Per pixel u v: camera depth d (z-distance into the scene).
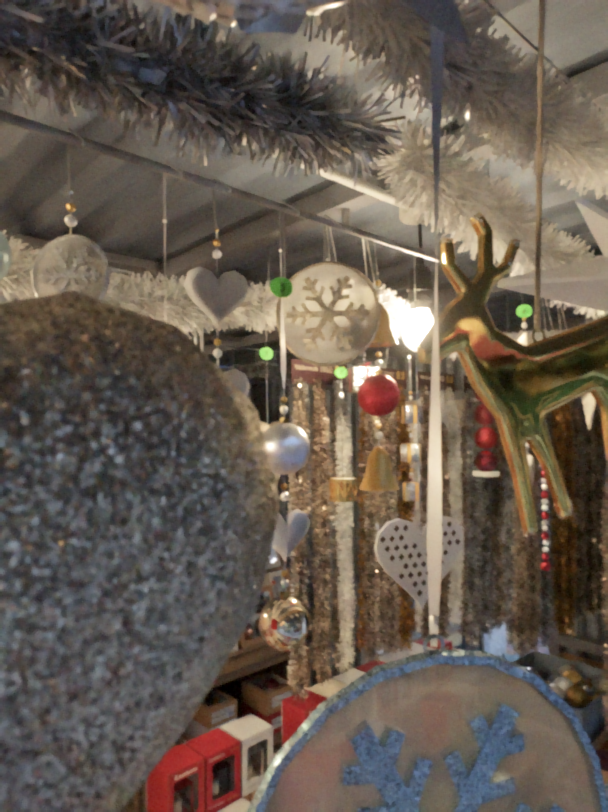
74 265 0.444
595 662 2.128
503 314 2.211
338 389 1.330
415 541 0.743
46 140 0.821
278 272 1.507
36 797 0.073
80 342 0.082
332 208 0.991
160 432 0.084
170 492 0.084
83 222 1.173
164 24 0.295
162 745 0.089
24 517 0.072
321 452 1.276
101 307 0.088
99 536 0.077
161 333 0.092
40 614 0.072
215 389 0.096
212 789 1.099
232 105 0.343
